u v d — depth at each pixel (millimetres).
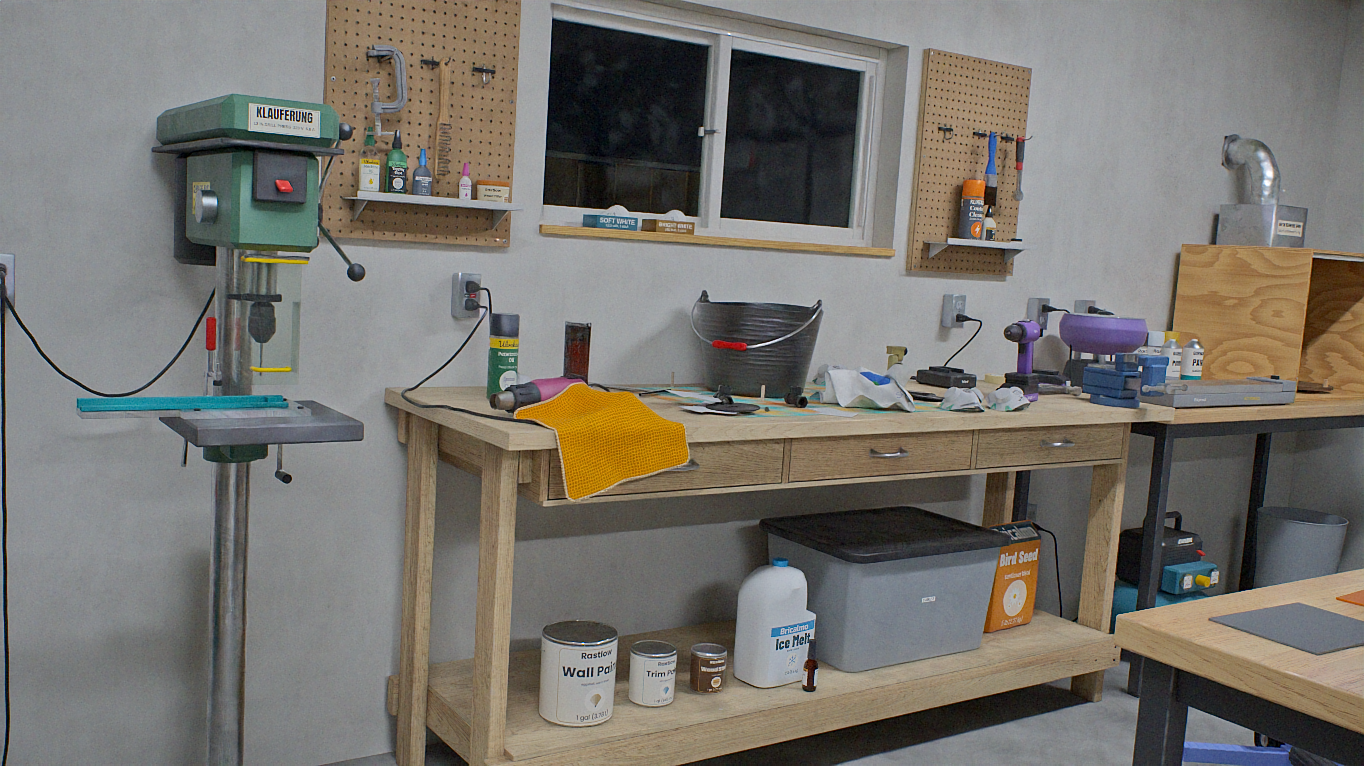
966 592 3293
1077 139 4110
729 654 3195
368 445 2855
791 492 3603
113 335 2517
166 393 2590
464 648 3065
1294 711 1277
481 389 2915
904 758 3145
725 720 2792
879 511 3576
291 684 2826
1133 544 4057
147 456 2585
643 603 3355
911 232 3722
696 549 3433
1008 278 4008
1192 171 4489
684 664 3097
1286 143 4805
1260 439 4866
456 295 2895
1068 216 4135
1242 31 4549
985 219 3805
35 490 2473
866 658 3127
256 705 2786
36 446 2464
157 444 2593
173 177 2543
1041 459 3297
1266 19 4624
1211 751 3113
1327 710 1213
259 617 2764
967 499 4036
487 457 2484
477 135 2880
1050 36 3971
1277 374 4150
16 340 2420
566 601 3215
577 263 3103
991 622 3509
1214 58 4475
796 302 3520
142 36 2475
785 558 3024
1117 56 4170
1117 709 3597
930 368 3697
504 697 2502
